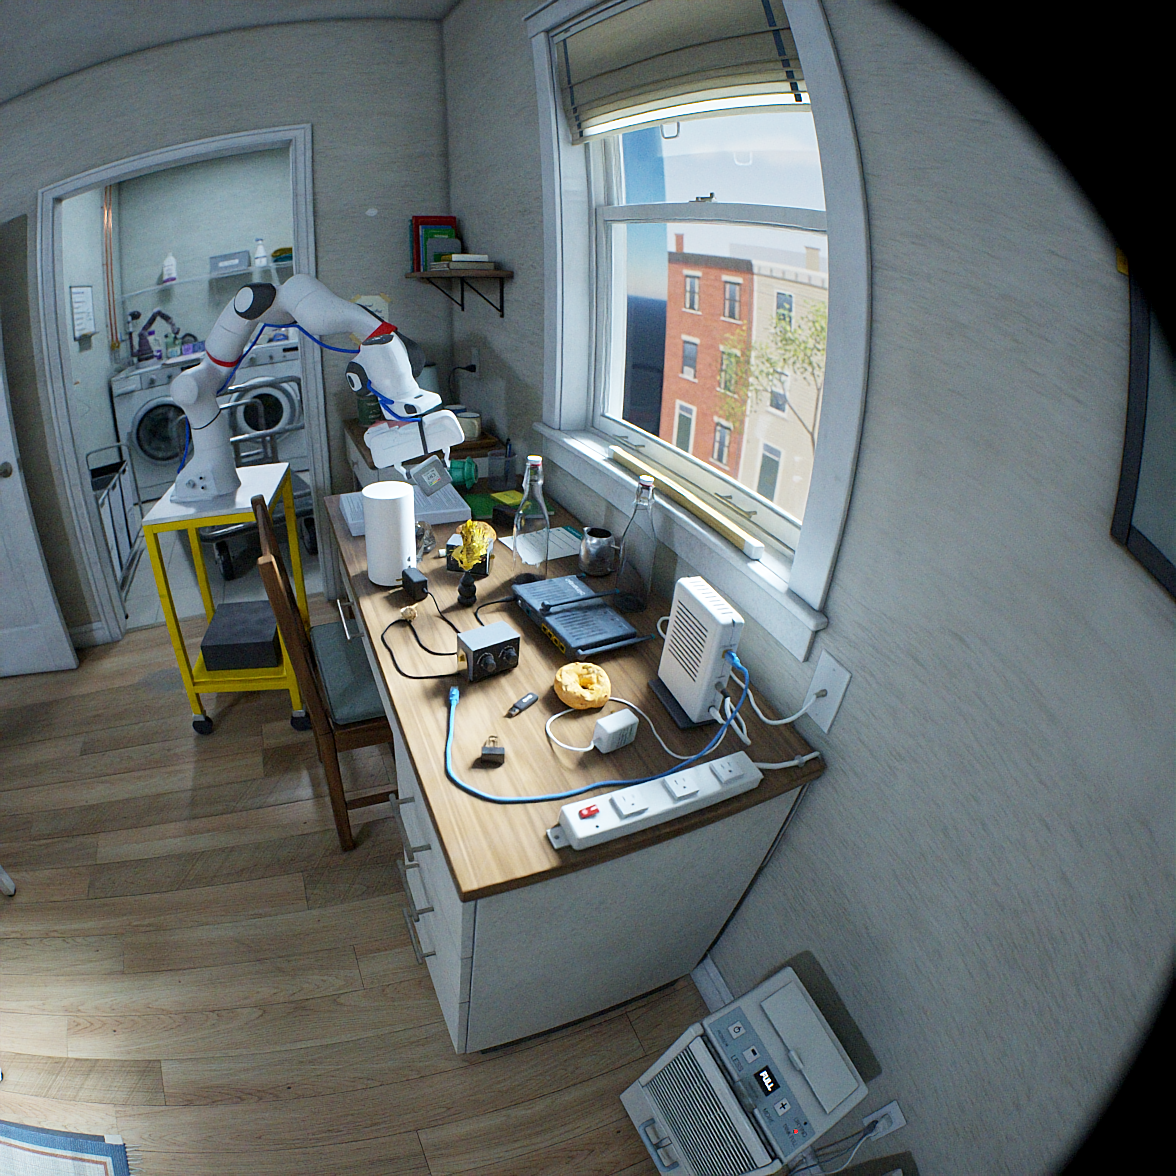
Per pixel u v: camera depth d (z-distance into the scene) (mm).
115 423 3649
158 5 658
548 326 1396
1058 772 345
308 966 1334
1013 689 428
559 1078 1078
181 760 1912
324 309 1211
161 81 1147
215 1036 1157
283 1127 982
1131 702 218
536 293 1435
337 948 1378
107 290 3136
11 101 873
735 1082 626
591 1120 980
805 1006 689
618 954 957
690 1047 710
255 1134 959
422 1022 1214
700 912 967
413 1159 931
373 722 1380
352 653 1545
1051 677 360
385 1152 944
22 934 1307
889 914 651
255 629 1937
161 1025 1162
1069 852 307
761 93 446
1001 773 450
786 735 846
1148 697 188
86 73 957
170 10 727
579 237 1211
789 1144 503
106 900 1448
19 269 1468
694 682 844
